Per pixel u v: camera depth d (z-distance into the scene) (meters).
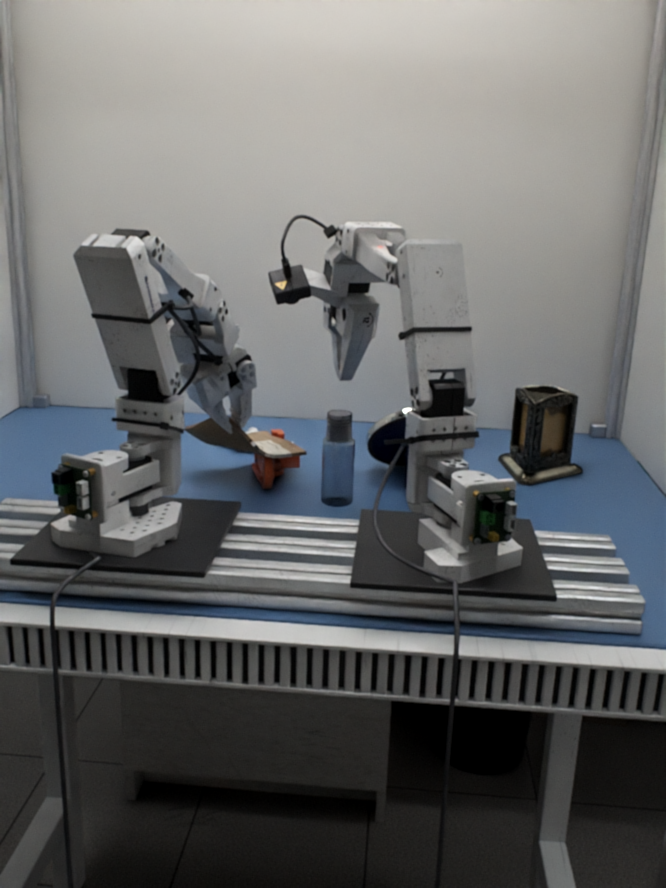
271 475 0.967
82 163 1.198
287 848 1.656
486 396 1.242
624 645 0.680
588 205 1.155
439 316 0.736
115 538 0.714
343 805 1.774
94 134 1.186
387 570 0.706
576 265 1.179
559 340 1.210
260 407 1.276
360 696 0.678
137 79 1.160
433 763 1.910
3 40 1.142
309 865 1.617
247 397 0.929
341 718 1.649
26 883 1.281
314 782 1.696
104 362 1.278
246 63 1.142
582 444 1.192
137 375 0.754
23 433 1.163
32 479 0.993
